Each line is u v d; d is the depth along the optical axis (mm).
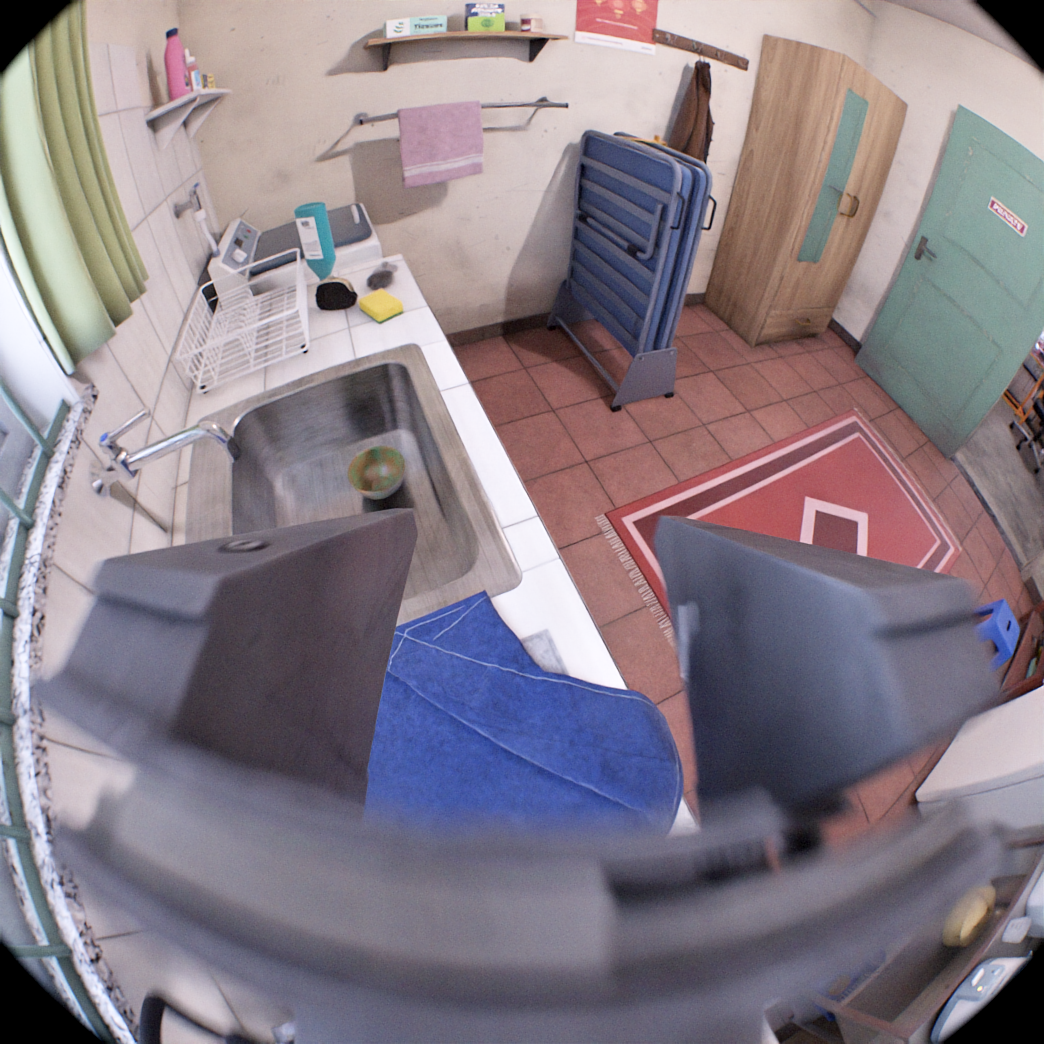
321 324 899
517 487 655
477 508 631
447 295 1855
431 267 1705
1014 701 752
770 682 60
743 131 1481
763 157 1489
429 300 1839
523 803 416
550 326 2177
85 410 375
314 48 730
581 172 1481
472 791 422
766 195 1617
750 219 1799
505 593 565
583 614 551
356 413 875
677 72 1163
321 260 904
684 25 935
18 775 128
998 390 1339
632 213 1333
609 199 1409
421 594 558
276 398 761
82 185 232
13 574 222
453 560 787
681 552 109
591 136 1321
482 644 516
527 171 1473
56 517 292
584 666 514
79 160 200
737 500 1630
